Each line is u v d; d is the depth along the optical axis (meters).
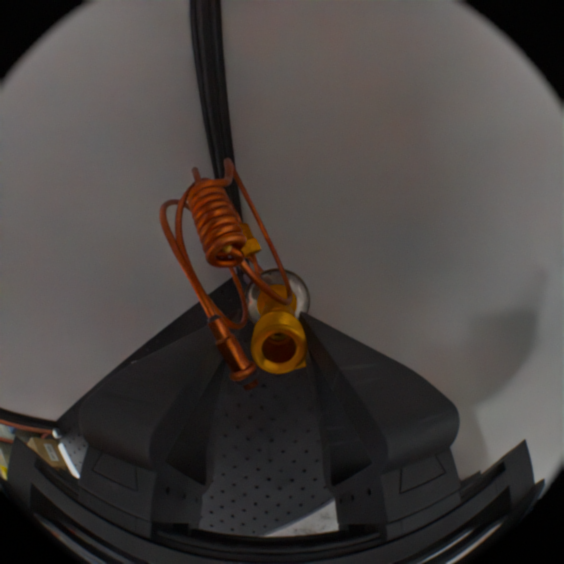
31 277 0.129
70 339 0.216
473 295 0.099
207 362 0.061
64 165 0.105
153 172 0.183
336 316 0.265
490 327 0.095
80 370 0.261
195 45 0.098
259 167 0.200
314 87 0.098
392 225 0.128
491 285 0.085
